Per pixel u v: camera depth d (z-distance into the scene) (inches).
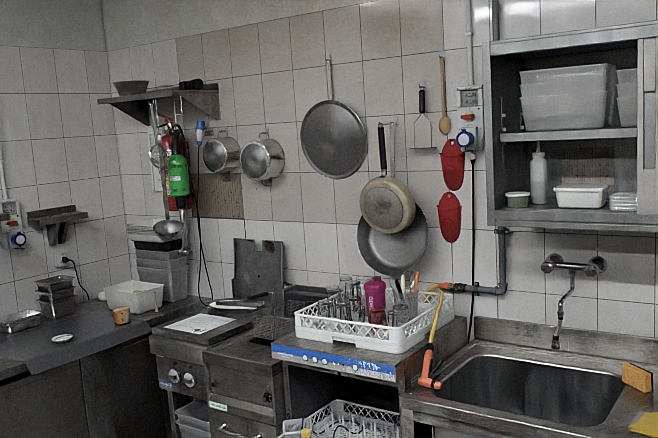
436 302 111.34
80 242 153.15
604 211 86.10
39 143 144.00
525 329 106.28
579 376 96.72
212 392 114.19
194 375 118.39
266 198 135.28
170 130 135.66
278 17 126.26
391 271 115.77
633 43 86.09
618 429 77.42
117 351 129.86
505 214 91.50
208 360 112.29
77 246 152.54
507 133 92.11
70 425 121.73
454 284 111.78
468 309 112.71
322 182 126.41
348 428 111.36
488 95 90.19
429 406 87.78
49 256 146.80
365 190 112.94
